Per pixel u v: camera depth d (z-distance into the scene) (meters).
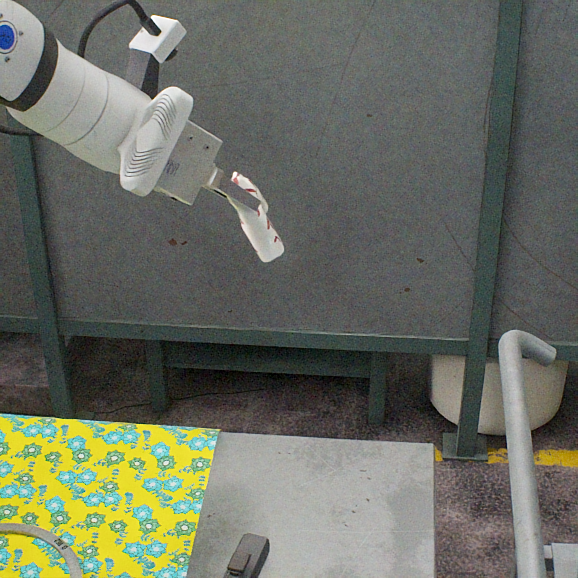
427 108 1.979
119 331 2.315
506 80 1.916
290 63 1.957
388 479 1.217
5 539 1.140
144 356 2.736
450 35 1.898
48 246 2.227
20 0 1.937
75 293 2.285
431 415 2.537
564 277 2.147
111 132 0.880
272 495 1.198
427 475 1.221
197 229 2.170
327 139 2.034
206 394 2.610
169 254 2.209
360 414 2.544
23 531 1.143
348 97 1.983
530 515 0.903
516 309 2.199
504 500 2.301
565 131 1.975
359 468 1.232
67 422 1.294
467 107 1.970
